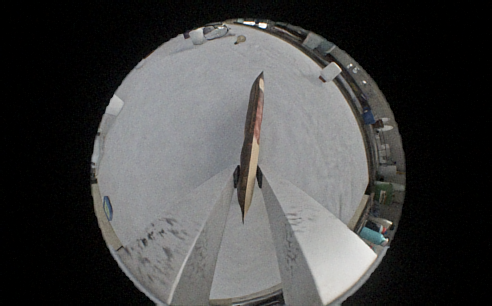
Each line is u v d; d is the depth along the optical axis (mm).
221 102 120
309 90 142
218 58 103
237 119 126
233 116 125
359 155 193
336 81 192
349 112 178
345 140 169
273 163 138
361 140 199
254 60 117
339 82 174
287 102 136
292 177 145
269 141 135
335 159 162
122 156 85
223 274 141
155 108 97
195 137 119
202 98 114
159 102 97
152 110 96
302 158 146
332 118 157
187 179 121
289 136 140
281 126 137
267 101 130
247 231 140
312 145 148
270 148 136
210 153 124
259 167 90
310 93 143
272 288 238
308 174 150
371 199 237
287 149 140
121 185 88
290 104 137
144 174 106
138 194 104
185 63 89
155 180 111
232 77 117
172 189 118
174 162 116
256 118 72
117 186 83
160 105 99
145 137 100
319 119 149
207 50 90
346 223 202
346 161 172
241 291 157
